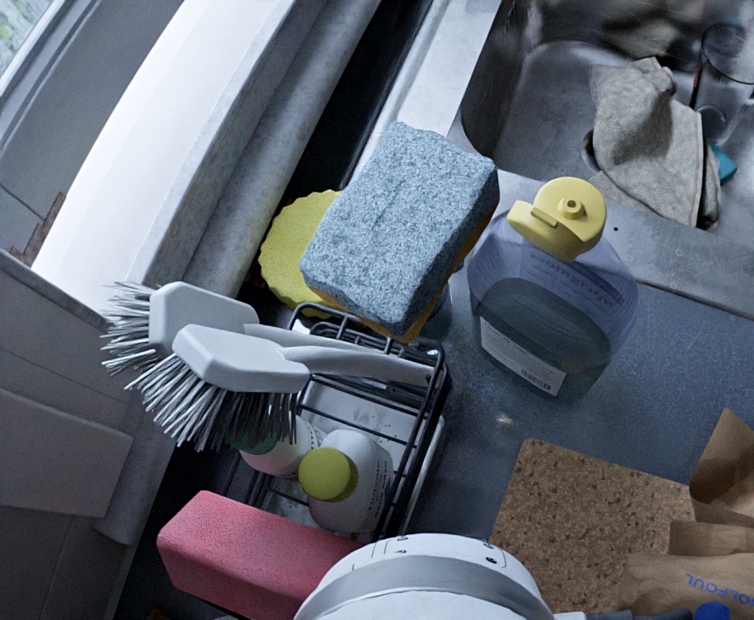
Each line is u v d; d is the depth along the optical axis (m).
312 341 0.397
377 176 0.356
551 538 0.477
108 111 0.413
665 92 0.706
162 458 0.475
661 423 0.495
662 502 0.472
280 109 0.542
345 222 0.353
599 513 0.477
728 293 0.514
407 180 0.354
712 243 0.530
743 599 0.365
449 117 0.602
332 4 0.574
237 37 0.521
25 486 0.356
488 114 0.710
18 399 0.336
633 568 0.415
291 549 0.373
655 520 0.469
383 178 0.355
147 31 0.419
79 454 0.406
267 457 0.386
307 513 0.510
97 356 0.427
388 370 0.412
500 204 0.567
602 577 0.462
